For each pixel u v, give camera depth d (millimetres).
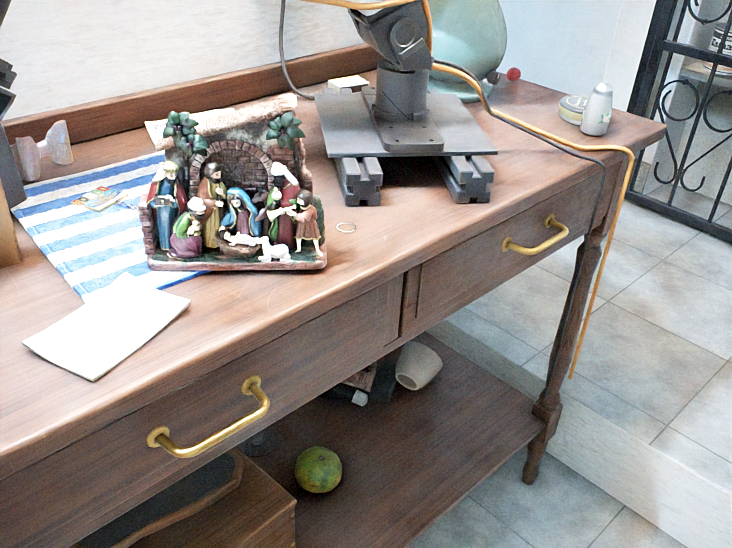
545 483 1457
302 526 1110
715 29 1938
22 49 791
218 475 961
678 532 1343
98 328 555
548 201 901
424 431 1297
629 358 1532
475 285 864
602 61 2205
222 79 965
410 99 808
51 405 484
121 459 558
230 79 974
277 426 1289
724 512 1250
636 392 1439
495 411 1350
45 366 518
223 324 570
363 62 1143
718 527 1271
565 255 1890
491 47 1002
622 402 1412
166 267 620
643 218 2095
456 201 770
